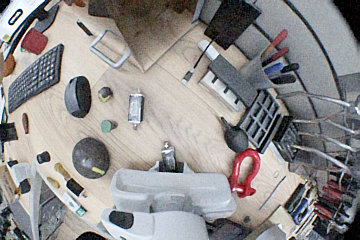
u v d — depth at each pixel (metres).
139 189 0.180
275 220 0.307
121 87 0.263
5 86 0.219
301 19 0.072
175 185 0.192
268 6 0.101
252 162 0.289
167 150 0.250
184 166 0.256
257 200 0.301
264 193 0.300
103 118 0.266
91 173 0.223
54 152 0.263
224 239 0.287
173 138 0.276
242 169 0.289
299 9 0.056
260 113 0.261
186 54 0.265
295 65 0.137
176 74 0.267
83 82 0.236
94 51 0.198
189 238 0.090
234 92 0.224
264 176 0.295
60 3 0.214
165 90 0.268
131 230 0.099
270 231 0.291
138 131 0.271
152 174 0.213
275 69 0.145
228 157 0.284
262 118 0.273
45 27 0.211
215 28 0.223
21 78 0.212
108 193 0.277
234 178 0.257
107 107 0.265
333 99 0.079
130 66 0.261
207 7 0.199
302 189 0.283
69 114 0.260
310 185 0.324
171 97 0.270
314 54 0.096
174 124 0.274
